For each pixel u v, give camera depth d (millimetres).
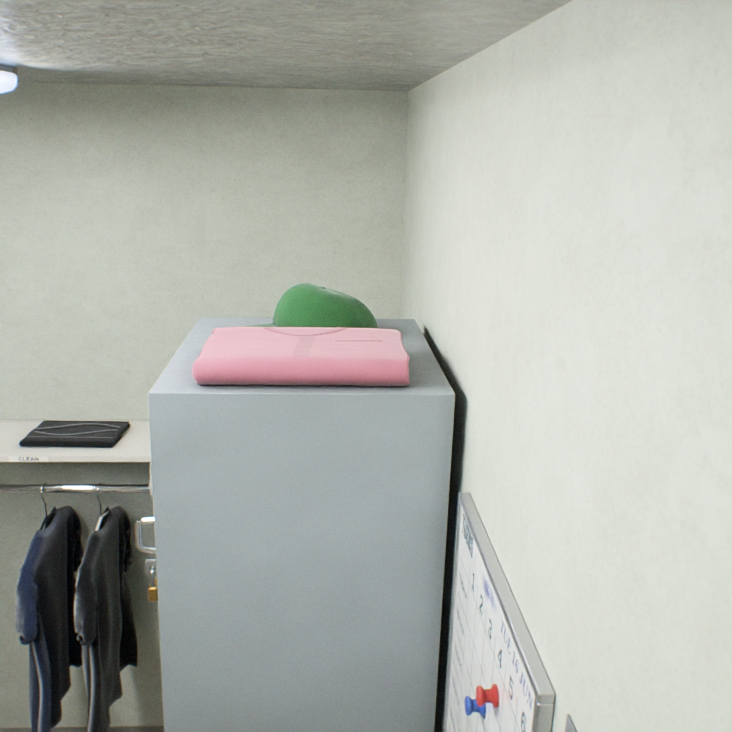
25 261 2482
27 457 2320
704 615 544
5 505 2702
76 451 2358
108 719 2449
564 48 872
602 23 755
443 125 1712
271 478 1412
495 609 1100
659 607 615
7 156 2394
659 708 613
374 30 1103
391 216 2493
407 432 1399
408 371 1420
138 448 2390
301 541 1448
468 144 1424
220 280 2525
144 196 2444
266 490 1418
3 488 2364
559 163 885
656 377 626
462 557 1348
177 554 1444
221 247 2496
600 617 741
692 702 560
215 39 1240
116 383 2602
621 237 701
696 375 560
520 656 947
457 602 1390
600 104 758
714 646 530
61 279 2502
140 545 1504
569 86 853
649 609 633
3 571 2769
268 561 1456
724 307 523
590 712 765
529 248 1005
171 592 1465
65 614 2534
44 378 2587
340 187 2462
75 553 2635
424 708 1559
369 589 1481
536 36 985
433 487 1430
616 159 715
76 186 2427
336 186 2461
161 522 1426
